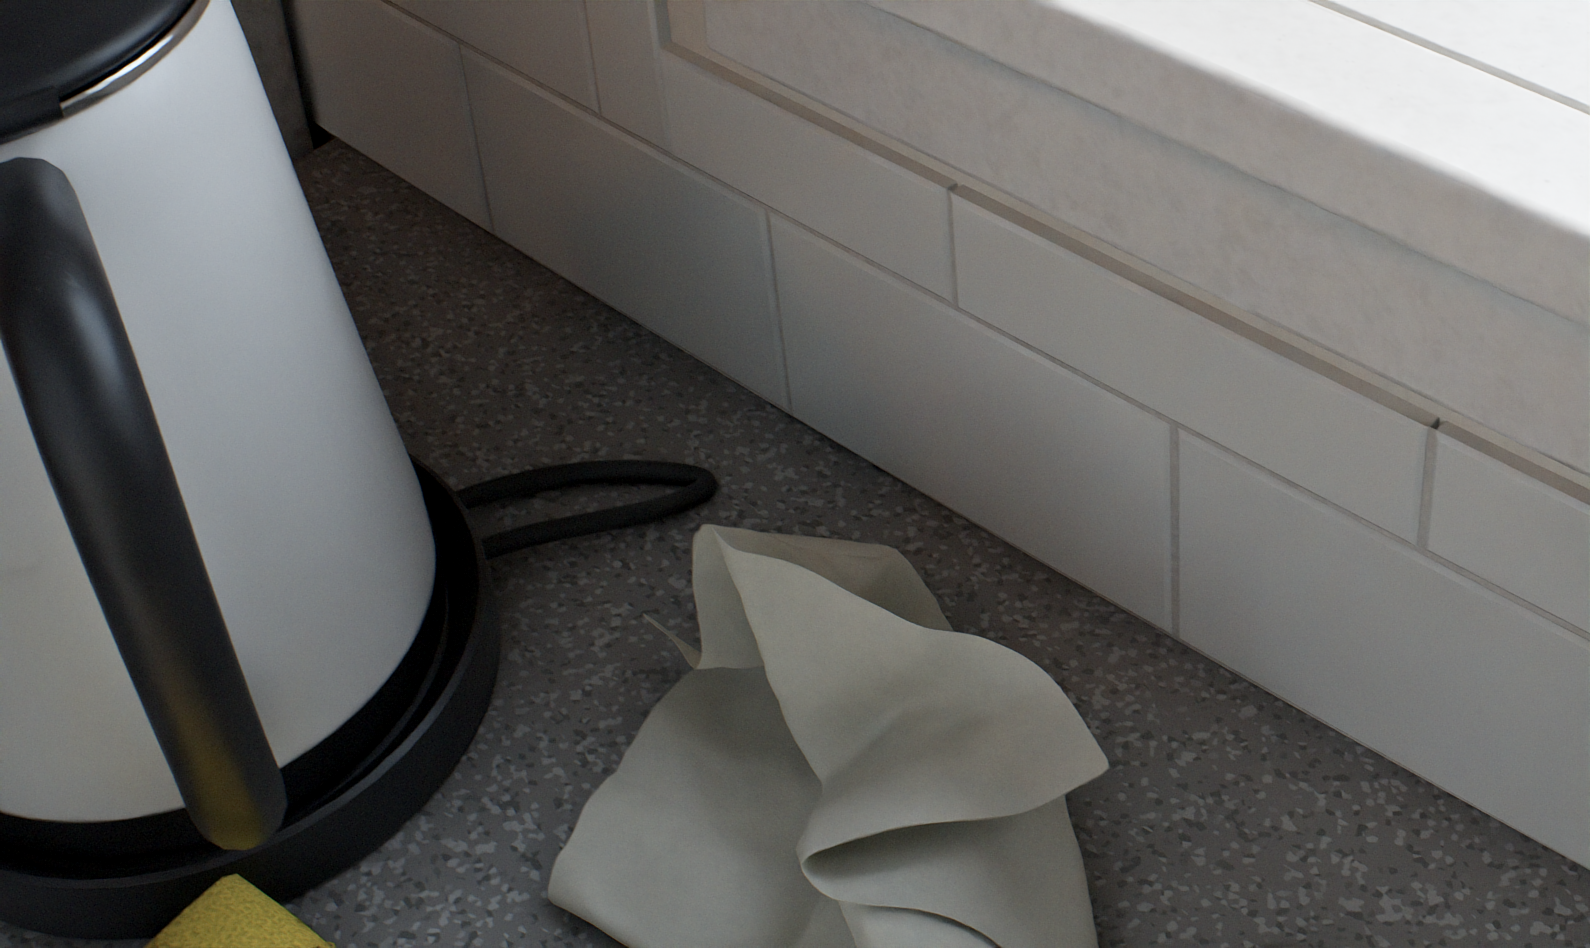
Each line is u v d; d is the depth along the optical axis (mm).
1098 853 566
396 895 528
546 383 687
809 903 540
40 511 448
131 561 399
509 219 730
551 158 694
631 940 519
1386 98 457
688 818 544
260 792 445
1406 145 444
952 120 559
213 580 482
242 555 487
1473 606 548
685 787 552
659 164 658
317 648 514
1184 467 585
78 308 385
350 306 707
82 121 422
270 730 508
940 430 640
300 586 505
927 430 644
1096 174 538
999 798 523
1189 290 558
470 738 567
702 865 534
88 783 485
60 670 468
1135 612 630
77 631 465
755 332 673
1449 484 532
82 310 385
